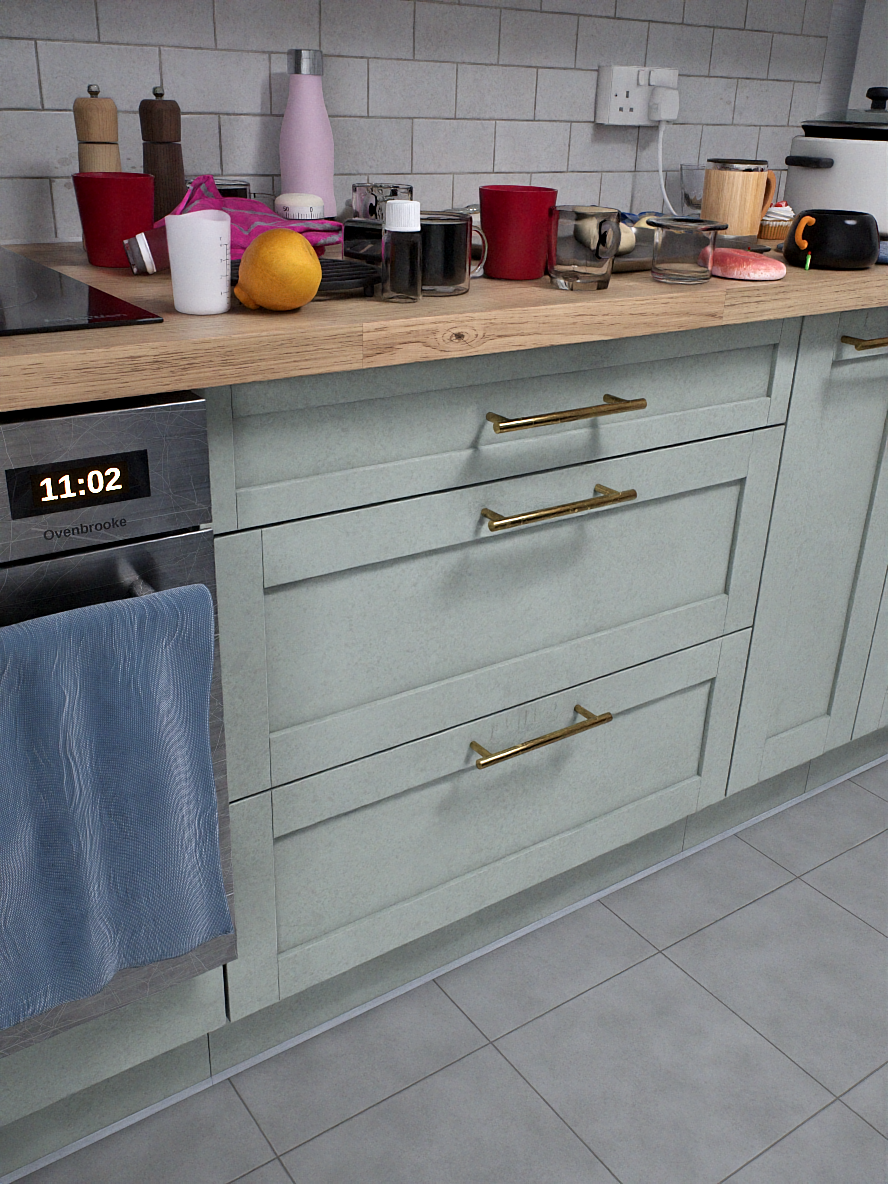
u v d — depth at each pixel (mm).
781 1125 1302
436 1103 1315
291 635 1090
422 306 1041
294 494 1025
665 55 1812
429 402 1086
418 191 1638
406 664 1192
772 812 1868
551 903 1599
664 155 1887
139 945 975
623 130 1817
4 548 843
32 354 807
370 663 1162
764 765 1678
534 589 1265
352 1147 1256
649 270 1313
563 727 1371
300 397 992
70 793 876
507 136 1693
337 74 1503
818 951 1573
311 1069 1354
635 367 1232
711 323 1208
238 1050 1335
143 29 1342
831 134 1638
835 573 1617
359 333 958
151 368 862
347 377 1013
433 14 1552
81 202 1163
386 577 1133
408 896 1328
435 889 1346
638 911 1638
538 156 1739
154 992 1086
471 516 1160
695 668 1487
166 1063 1275
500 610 1245
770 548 1488
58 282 1067
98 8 1306
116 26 1324
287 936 1234
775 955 1563
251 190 1491
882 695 1813
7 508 834
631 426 1251
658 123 1811
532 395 1160
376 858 1272
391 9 1514
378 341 972
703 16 1829
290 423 1005
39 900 910
